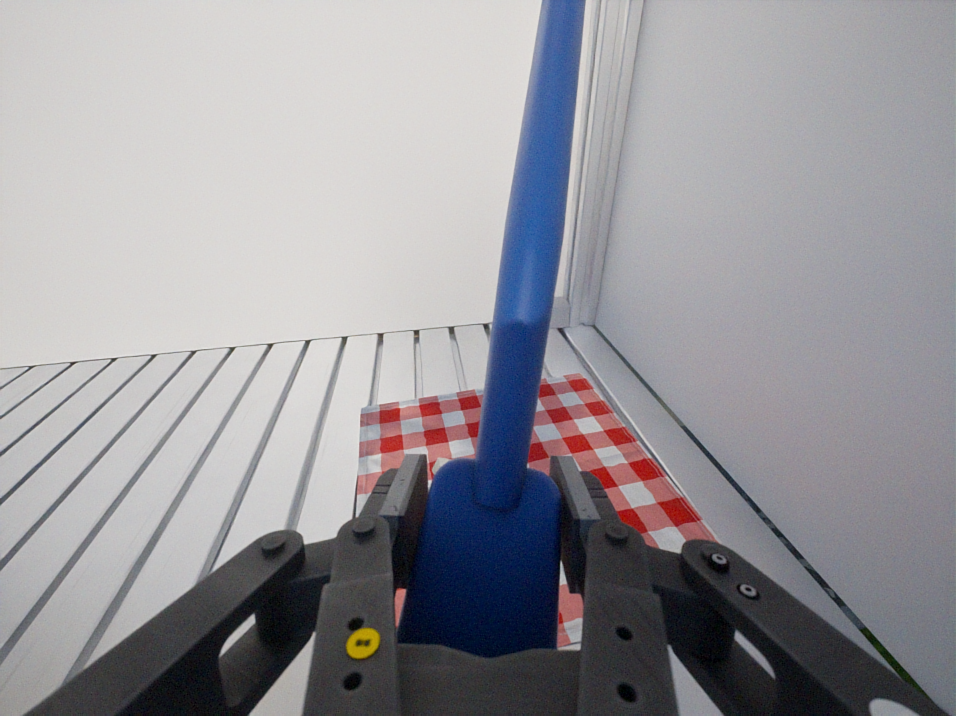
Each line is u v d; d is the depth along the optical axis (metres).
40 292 0.495
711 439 0.359
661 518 0.307
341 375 0.496
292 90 0.422
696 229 0.350
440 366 0.506
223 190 0.463
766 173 0.275
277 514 0.324
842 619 0.244
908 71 0.192
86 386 0.496
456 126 0.460
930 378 0.196
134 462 0.380
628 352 0.494
